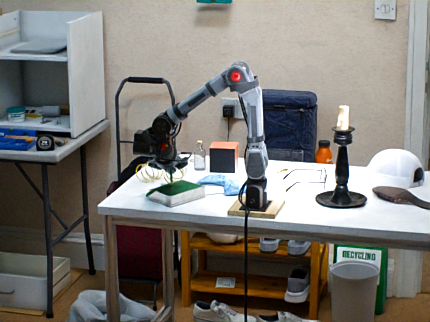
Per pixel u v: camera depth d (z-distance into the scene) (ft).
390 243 9.871
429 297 14.662
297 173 11.569
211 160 11.585
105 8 14.679
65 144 13.693
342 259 14.111
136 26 14.635
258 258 15.067
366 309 13.481
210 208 10.448
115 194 10.906
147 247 14.195
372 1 13.677
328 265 14.729
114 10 14.653
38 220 15.926
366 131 14.197
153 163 10.754
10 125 14.125
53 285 14.727
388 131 14.116
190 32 14.455
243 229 10.224
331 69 14.083
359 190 10.959
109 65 14.906
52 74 14.942
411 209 10.347
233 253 15.180
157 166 10.817
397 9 13.619
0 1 15.071
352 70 14.011
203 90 10.050
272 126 13.701
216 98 14.627
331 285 13.642
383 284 14.045
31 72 15.025
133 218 10.516
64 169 15.561
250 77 10.120
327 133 14.350
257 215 10.146
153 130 10.211
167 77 14.728
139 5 14.536
